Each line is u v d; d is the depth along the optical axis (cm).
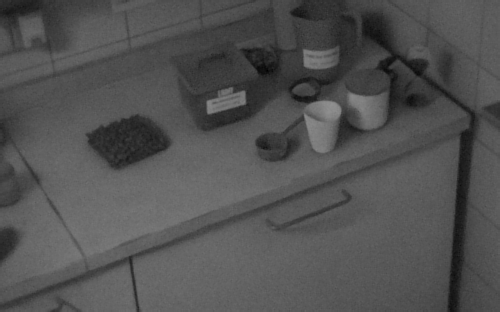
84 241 224.1
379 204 257.4
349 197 246.7
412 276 277.4
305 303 262.7
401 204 261.2
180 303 242.3
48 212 232.5
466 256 284.9
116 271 228.4
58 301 222.8
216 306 248.4
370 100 244.8
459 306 296.7
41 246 223.5
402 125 251.9
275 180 237.5
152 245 226.8
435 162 259.4
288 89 260.8
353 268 264.7
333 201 249.3
